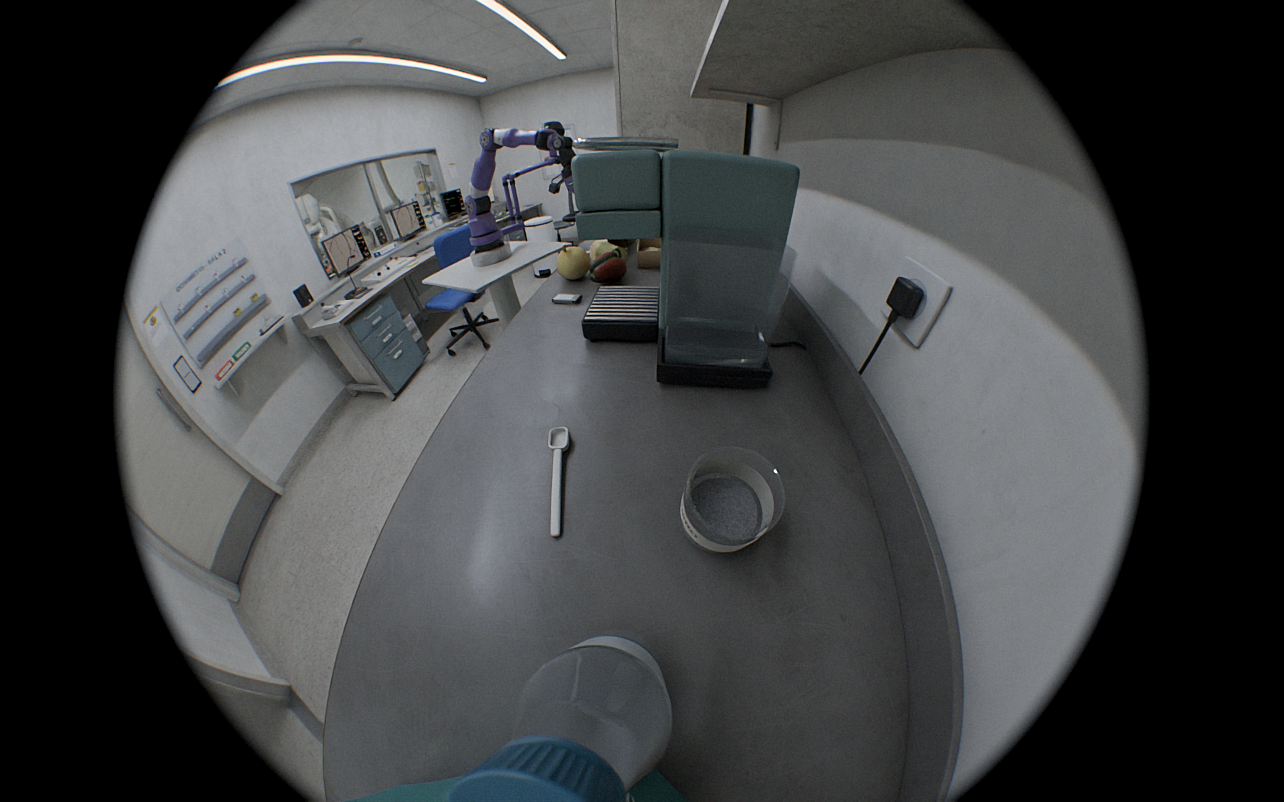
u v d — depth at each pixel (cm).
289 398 114.9
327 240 116.5
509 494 27.2
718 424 32.9
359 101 89.3
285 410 111.4
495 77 181.1
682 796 7.2
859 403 28.3
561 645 17.1
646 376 39.5
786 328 48.2
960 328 15.4
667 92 58.8
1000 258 9.2
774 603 18.5
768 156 57.4
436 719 10.5
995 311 11.0
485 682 14.1
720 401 35.6
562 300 56.6
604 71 213.9
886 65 10.8
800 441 30.3
